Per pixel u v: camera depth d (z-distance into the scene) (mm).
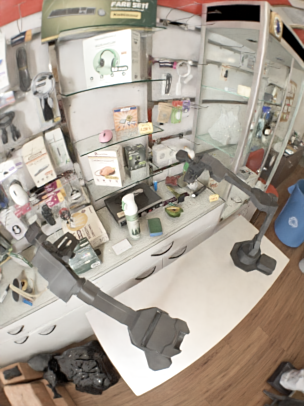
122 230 896
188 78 718
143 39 469
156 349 296
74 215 858
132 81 465
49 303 594
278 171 2273
